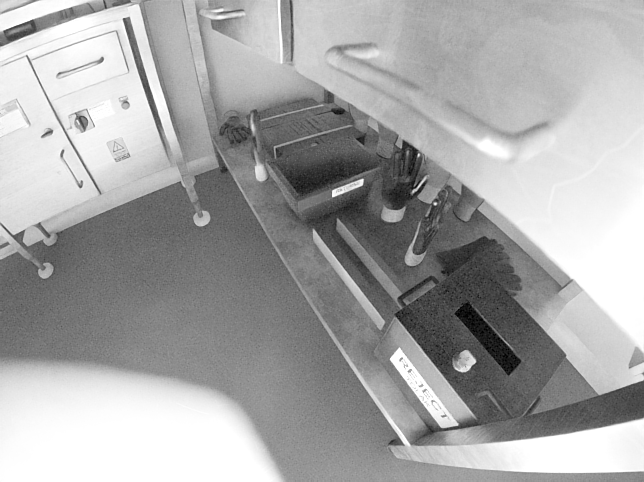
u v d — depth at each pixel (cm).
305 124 105.7
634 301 8.4
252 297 88.5
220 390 68.4
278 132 101.3
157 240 103.3
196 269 95.0
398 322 41.1
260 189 90.4
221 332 80.0
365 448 59.2
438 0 11.8
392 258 72.8
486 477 51.5
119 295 86.0
